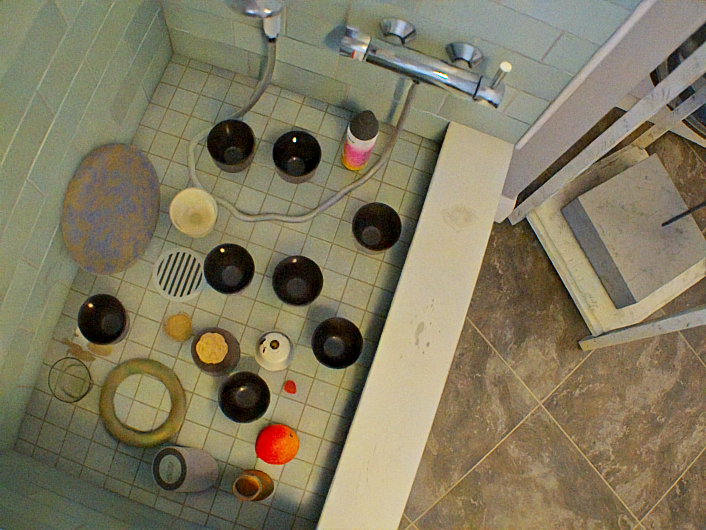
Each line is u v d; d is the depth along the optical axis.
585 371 1.660
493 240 1.699
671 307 1.717
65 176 1.076
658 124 1.516
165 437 1.224
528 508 1.583
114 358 1.264
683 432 1.657
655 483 1.624
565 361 1.660
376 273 1.346
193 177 1.332
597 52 0.931
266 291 1.318
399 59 1.029
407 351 1.212
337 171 1.377
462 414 1.611
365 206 1.275
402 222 1.370
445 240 1.257
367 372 1.308
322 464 1.267
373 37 1.109
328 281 1.333
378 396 1.192
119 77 1.151
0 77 0.760
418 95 1.248
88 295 1.281
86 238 1.135
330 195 1.366
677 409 1.666
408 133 1.408
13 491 0.916
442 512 1.562
